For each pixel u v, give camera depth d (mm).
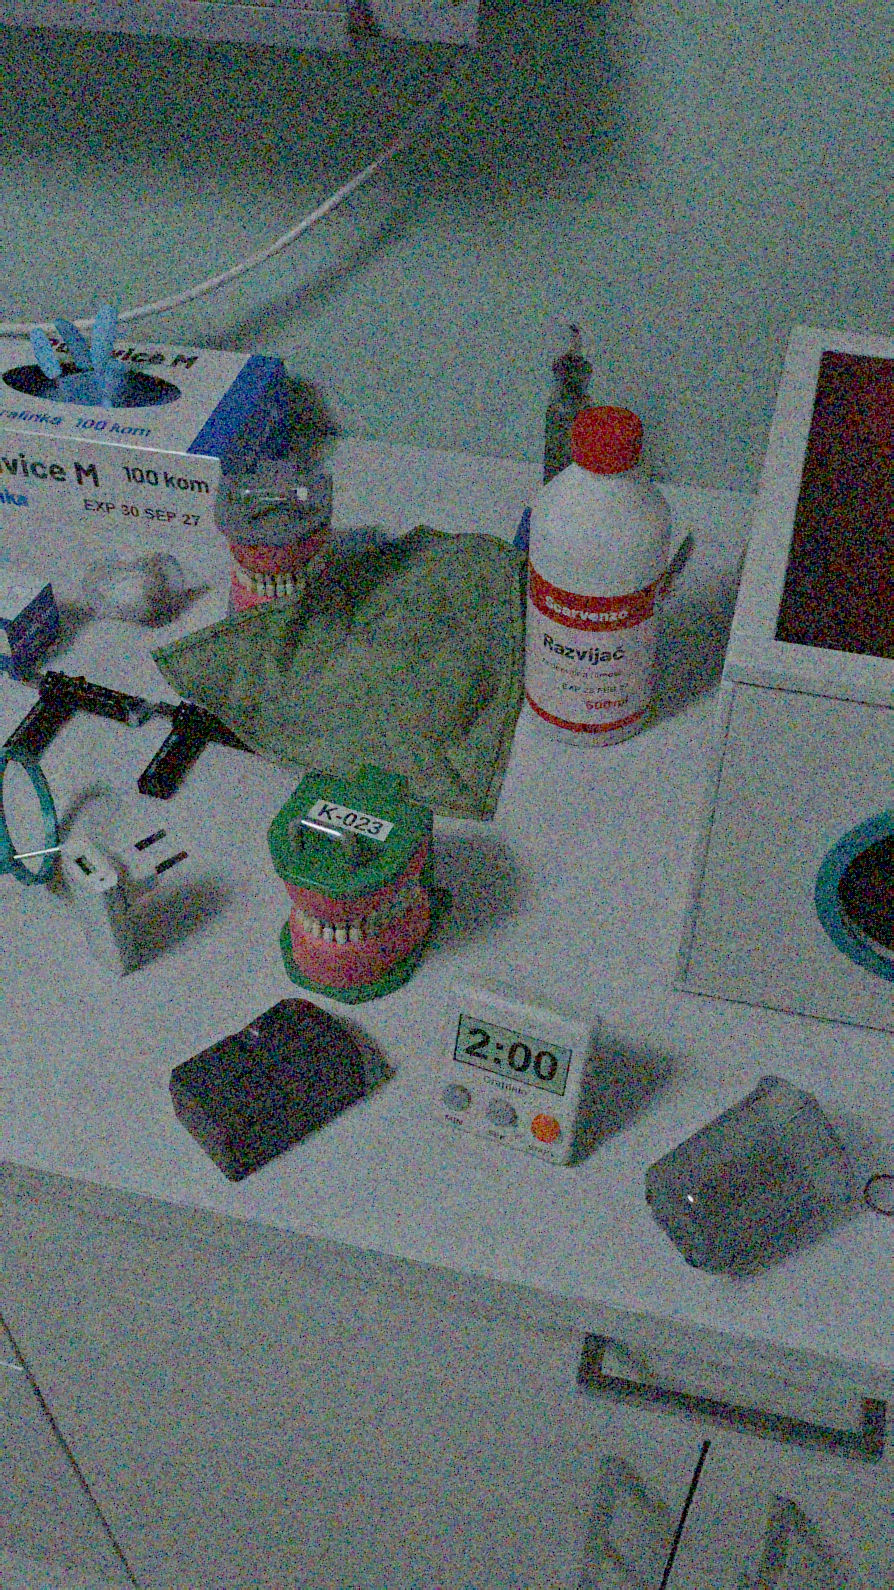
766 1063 726
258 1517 1069
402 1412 862
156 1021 746
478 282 989
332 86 921
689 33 848
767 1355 638
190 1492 1068
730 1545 882
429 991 757
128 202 1012
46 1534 1247
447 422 1071
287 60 917
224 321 1059
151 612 937
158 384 1076
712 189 907
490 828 833
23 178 1018
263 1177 686
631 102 883
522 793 851
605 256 955
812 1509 816
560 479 788
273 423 1044
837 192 889
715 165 897
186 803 847
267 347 1065
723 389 999
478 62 889
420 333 1027
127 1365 921
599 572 783
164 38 926
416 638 914
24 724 877
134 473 983
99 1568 1282
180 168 985
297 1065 695
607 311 981
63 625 955
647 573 793
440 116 918
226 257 1023
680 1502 854
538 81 888
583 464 765
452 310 1009
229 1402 921
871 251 909
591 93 885
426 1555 1034
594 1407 788
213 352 1047
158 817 840
